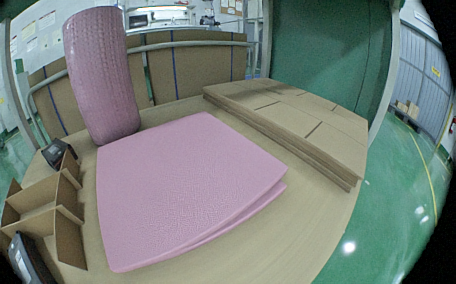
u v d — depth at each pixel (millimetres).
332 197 174
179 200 161
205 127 304
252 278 98
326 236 121
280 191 187
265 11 557
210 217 142
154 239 115
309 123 298
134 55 479
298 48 564
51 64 266
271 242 137
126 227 121
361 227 203
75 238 97
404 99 1043
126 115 312
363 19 210
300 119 315
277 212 175
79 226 125
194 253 131
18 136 632
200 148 247
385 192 251
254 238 146
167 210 148
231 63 759
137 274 94
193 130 295
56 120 368
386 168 349
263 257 120
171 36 527
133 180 183
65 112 388
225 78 790
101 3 1287
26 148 490
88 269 72
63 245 63
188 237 121
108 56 222
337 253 176
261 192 169
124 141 263
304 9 425
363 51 285
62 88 343
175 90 671
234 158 225
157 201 158
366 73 311
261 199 178
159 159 223
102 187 163
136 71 517
